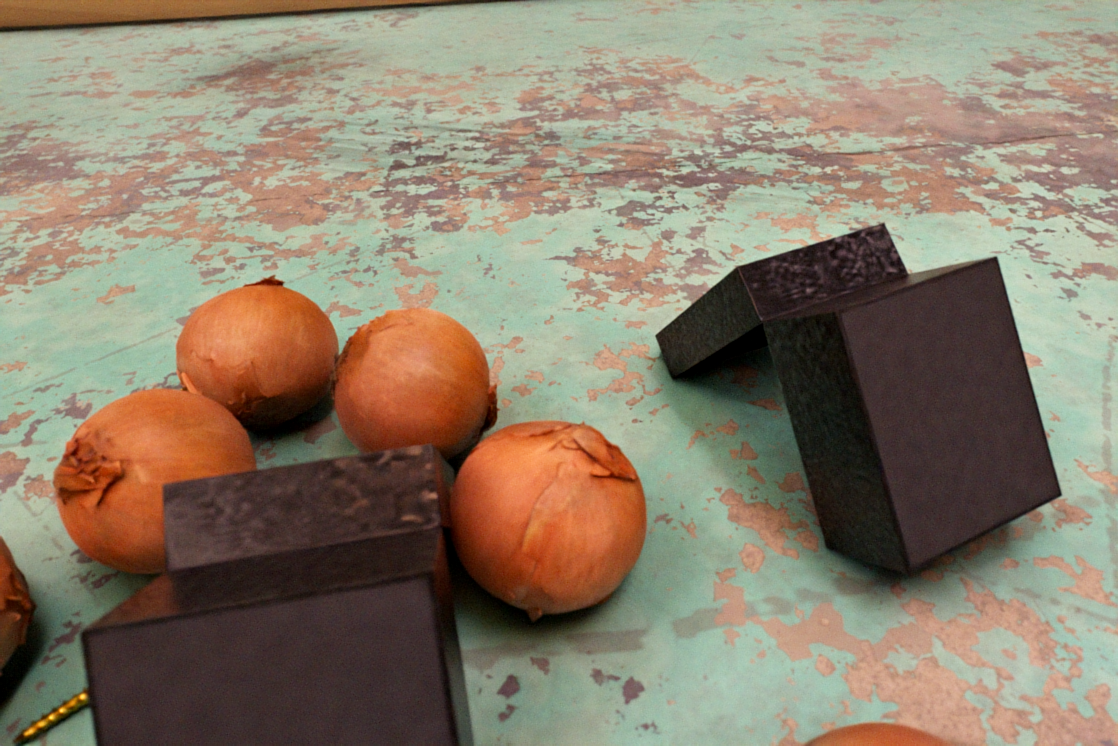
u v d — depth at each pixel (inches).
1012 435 10.99
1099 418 14.15
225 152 25.95
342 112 28.79
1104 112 26.55
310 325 13.49
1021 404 11.08
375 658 6.86
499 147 25.49
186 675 6.63
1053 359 15.59
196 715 6.64
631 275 18.69
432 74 32.24
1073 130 25.34
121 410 10.84
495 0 42.69
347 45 36.41
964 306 10.81
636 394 15.09
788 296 12.04
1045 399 14.61
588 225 20.84
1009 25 35.88
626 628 10.94
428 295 18.23
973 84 29.33
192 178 24.27
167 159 25.62
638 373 15.62
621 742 9.63
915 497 10.34
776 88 29.53
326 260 19.74
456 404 12.04
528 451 10.18
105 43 38.12
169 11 40.68
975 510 10.68
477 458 10.40
